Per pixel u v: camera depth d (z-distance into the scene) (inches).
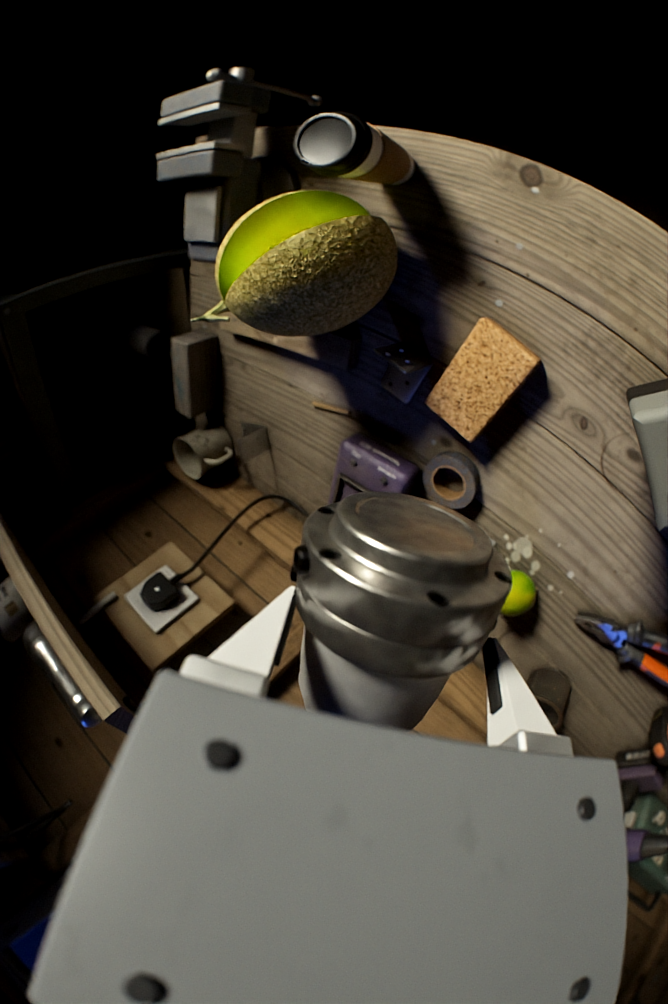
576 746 17.81
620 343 6.39
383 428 15.82
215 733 2.71
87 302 28.32
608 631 12.26
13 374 15.69
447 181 5.97
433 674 4.33
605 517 10.47
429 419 13.85
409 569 3.96
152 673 21.33
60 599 22.91
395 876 2.06
